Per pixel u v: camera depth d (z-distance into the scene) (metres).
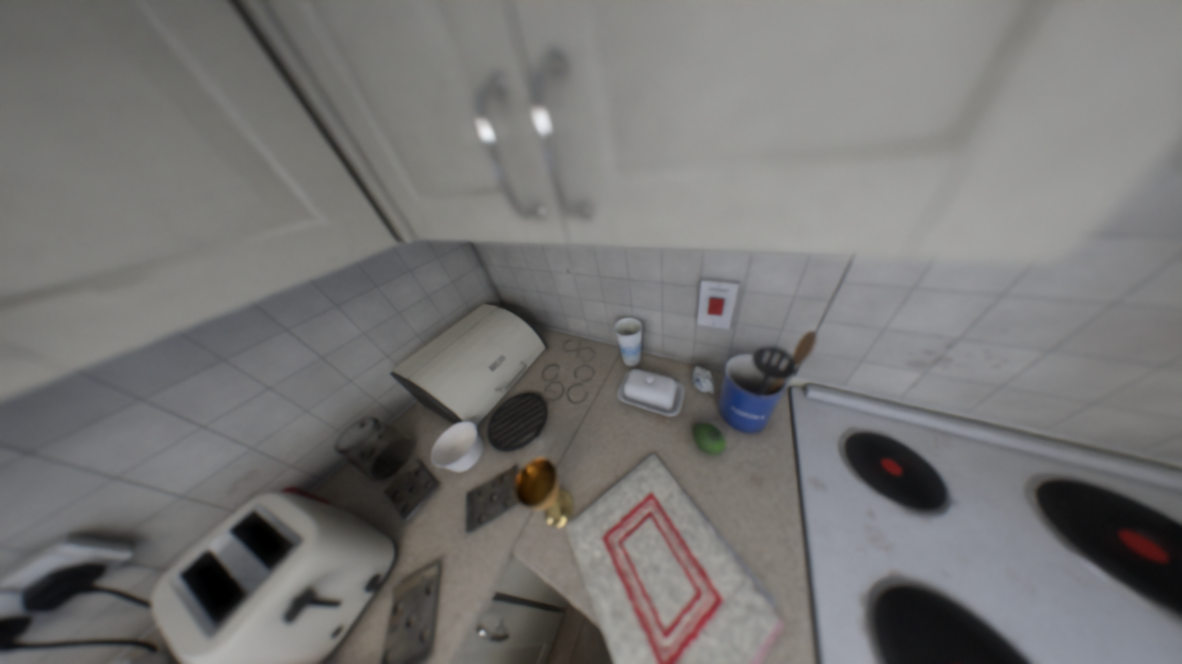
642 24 0.177
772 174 0.193
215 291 0.324
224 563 0.393
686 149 0.213
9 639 0.356
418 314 0.821
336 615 0.415
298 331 0.593
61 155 0.241
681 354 0.797
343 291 0.652
